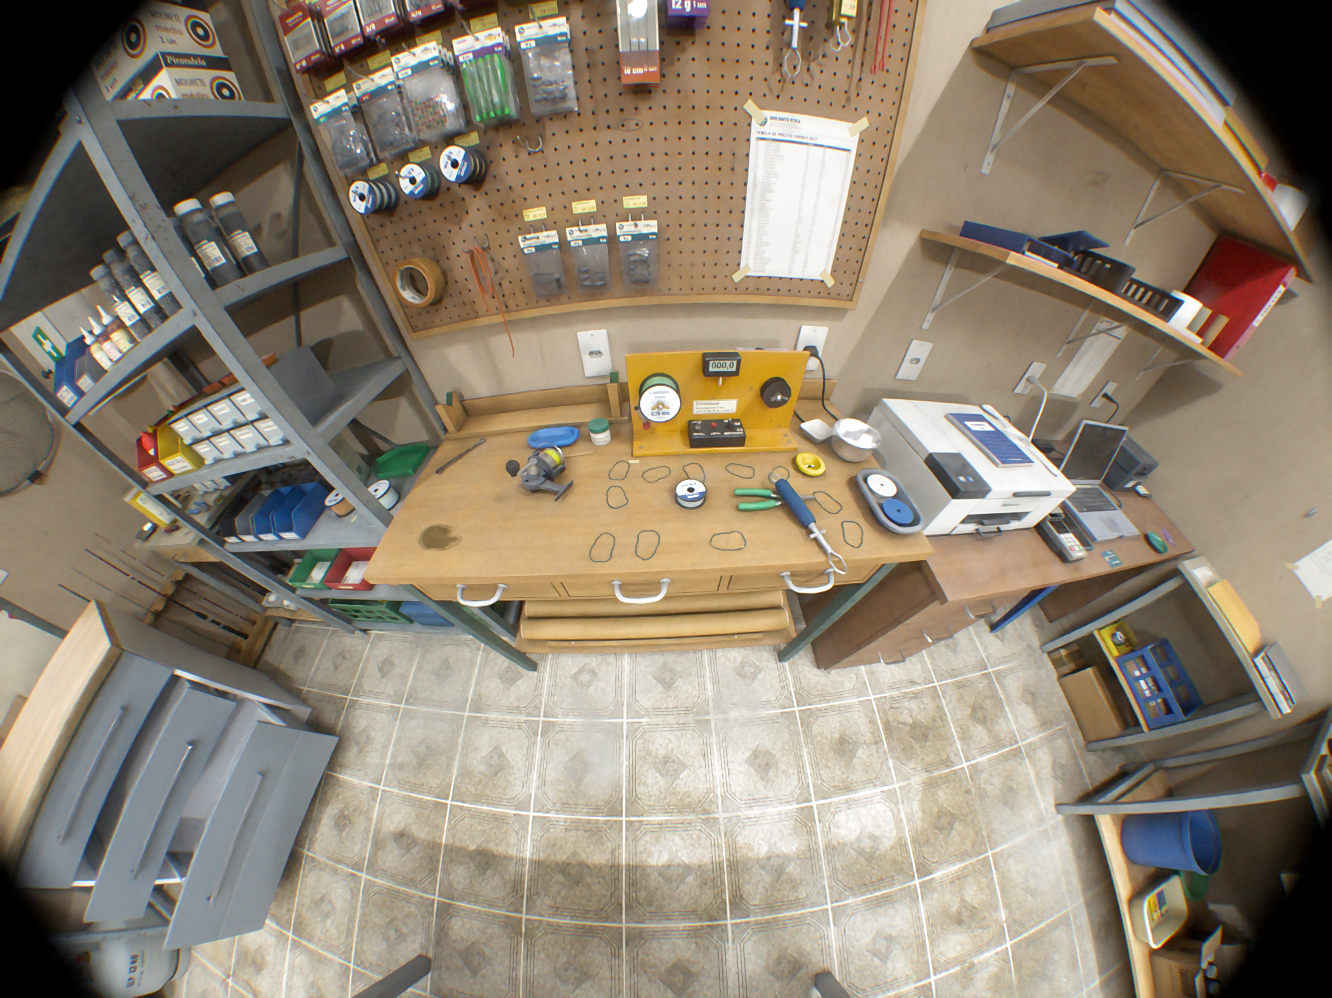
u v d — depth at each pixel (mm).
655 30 241
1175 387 541
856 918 622
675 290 609
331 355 650
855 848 757
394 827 813
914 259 532
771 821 845
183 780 437
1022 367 696
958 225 457
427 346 680
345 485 516
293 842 645
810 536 508
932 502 588
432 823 838
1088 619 963
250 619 1230
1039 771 764
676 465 658
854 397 835
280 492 745
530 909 693
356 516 728
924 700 1024
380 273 510
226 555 744
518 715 1095
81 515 480
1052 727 847
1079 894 450
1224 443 401
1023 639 1103
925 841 726
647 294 615
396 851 763
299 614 1174
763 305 649
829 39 245
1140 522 609
